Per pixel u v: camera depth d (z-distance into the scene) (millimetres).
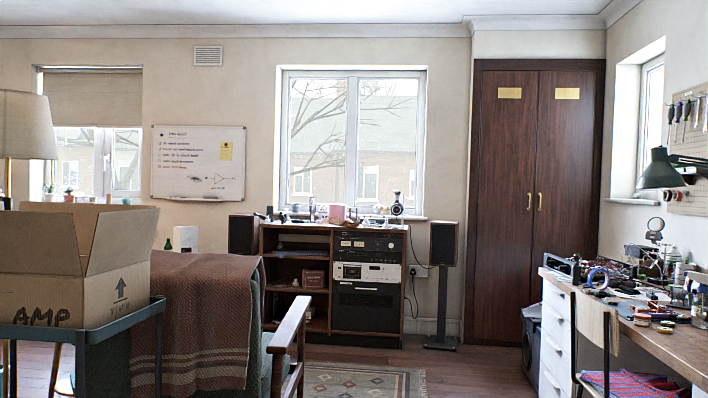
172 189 4369
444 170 4121
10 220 1281
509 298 3886
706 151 2387
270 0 3622
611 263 2697
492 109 3862
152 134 4371
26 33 4478
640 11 3206
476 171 3887
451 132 4106
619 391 1848
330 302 3766
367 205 4407
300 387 2554
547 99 3815
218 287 1703
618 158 3581
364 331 3766
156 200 4400
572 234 3822
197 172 4340
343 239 3757
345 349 3728
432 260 3770
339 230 3758
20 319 1328
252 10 3846
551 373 2586
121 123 4529
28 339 1303
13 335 1307
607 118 3699
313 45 4212
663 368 2217
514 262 3875
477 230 3899
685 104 2485
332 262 3758
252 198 4305
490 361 3563
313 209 4046
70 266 1301
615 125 3577
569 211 3820
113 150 4658
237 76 4290
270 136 4273
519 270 3872
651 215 2967
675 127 2679
